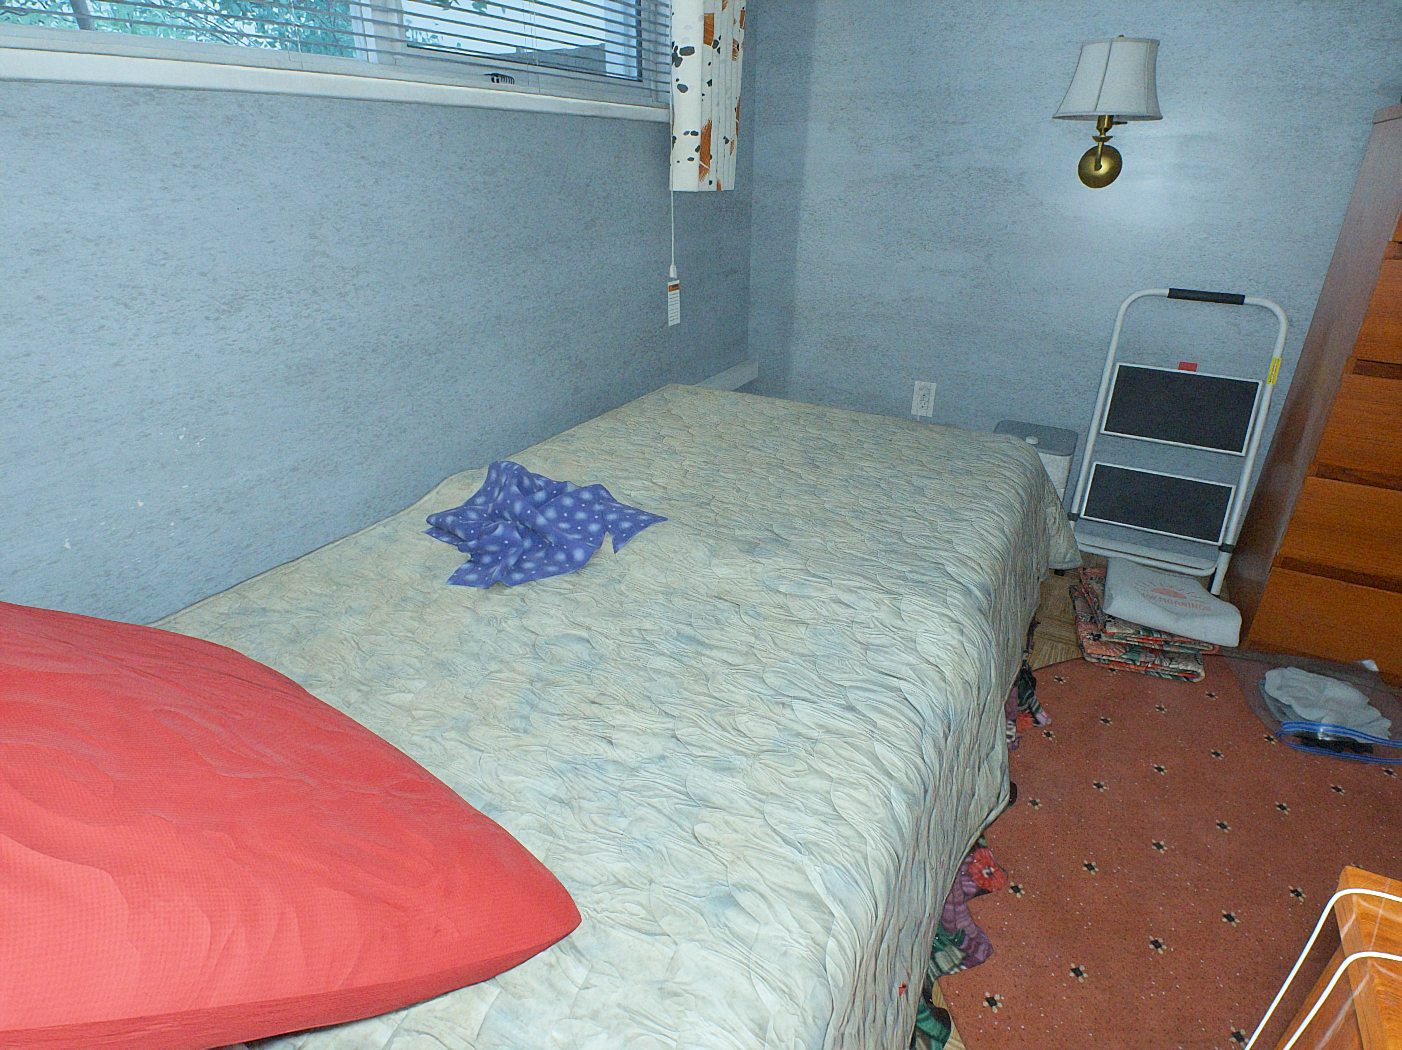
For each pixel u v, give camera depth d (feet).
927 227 7.346
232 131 3.412
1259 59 5.654
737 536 3.966
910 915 2.620
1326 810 4.426
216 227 3.449
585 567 3.768
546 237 5.435
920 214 7.331
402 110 4.171
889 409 8.253
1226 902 3.868
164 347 3.368
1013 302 7.223
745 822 2.316
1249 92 5.762
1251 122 5.828
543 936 1.807
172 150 3.211
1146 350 6.817
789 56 7.355
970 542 4.044
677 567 3.714
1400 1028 1.008
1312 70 5.523
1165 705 5.332
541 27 4.845
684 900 2.066
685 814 2.345
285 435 3.994
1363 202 5.262
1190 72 5.897
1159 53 5.948
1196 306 6.494
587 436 5.556
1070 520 6.943
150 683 1.734
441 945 1.530
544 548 3.902
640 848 2.227
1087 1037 3.254
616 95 6.130
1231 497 6.354
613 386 6.593
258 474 3.907
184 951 1.079
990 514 4.381
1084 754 4.886
